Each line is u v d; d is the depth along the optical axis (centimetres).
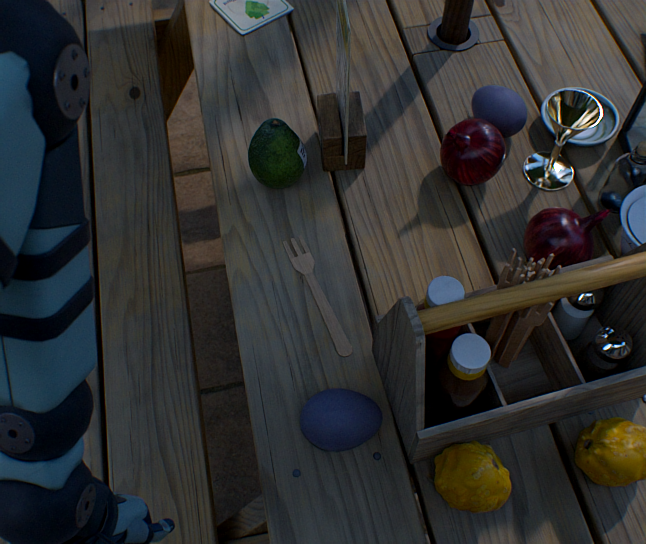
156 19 151.5
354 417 65.0
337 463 68.3
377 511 65.9
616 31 99.0
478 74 95.0
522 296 56.1
